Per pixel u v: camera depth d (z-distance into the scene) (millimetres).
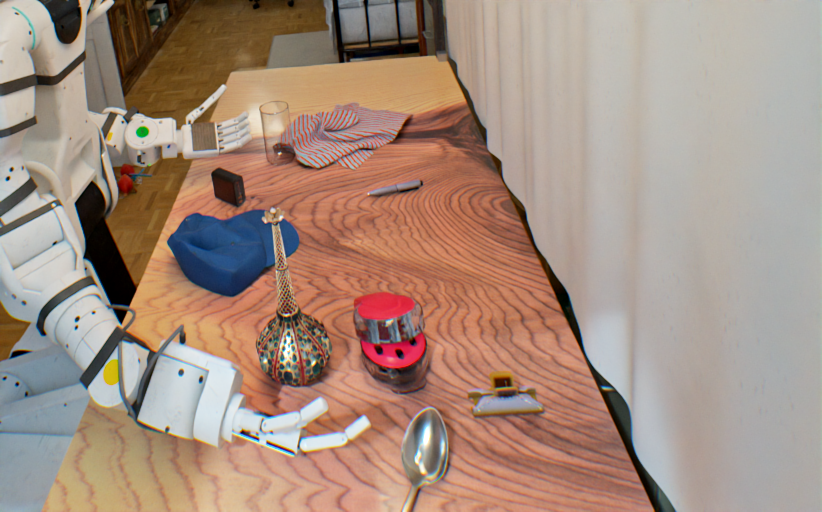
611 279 791
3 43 962
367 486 749
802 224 420
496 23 1293
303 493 751
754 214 462
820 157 397
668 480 686
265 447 814
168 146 1405
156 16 5318
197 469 798
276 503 744
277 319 893
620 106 714
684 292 605
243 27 5357
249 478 778
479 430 797
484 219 1199
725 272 511
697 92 542
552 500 706
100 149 1380
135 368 817
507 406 798
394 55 3691
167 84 4307
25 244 958
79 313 890
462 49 1746
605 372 840
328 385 891
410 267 1100
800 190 418
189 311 1070
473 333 944
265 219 844
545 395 831
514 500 712
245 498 755
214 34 5277
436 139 1515
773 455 479
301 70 2069
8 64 955
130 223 2750
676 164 589
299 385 894
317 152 1522
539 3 961
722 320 523
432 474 748
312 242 1203
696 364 593
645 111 629
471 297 1013
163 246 1255
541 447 765
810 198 410
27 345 1586
